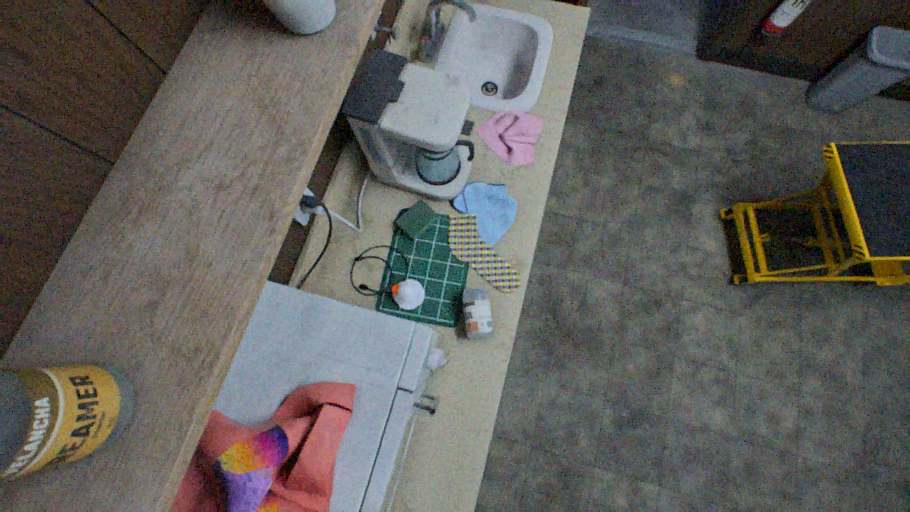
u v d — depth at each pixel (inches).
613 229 72.33
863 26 67.84
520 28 42.32
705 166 75.70
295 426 19.18
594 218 73.00
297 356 22.38
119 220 13.86
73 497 11.41
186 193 14.12
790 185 74.31
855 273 69.34
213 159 14.50
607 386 64.60
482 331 30.13
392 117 26.20
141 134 14.85
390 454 20.94
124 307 12.97
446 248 34.66
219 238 13.61
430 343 24.28
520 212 35.65
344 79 15.64
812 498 59.62
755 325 67.04
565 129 78.46
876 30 65.95
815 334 66.48
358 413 21.48
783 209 72.96
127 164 14.49
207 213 13.89
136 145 14.72
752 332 66.72
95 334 12.74
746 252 65.37
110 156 14.32
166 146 14.68
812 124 77.97
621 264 70.43
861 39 69.92
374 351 22.40
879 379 64.30
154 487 11.45
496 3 42.60
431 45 39.15
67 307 13.00
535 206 35.79
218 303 12.97
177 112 15.10
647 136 77.74
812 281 64.54
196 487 20.42
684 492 60.10
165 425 11.92
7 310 12.41
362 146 30.05
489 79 45.96
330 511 20.16
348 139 33.56
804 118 78.38
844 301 67.98
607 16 86.43
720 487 60.22
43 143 12.18
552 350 66.36
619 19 86.15
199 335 12.68
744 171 75.28
